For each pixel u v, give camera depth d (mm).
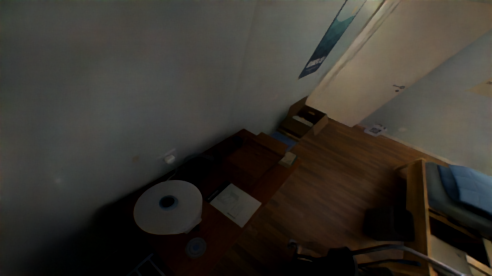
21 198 350
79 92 283
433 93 2203
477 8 1496
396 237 1323
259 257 1268
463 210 1448
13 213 363
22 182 327
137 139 469
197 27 349
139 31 279
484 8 1476
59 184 393
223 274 1158
